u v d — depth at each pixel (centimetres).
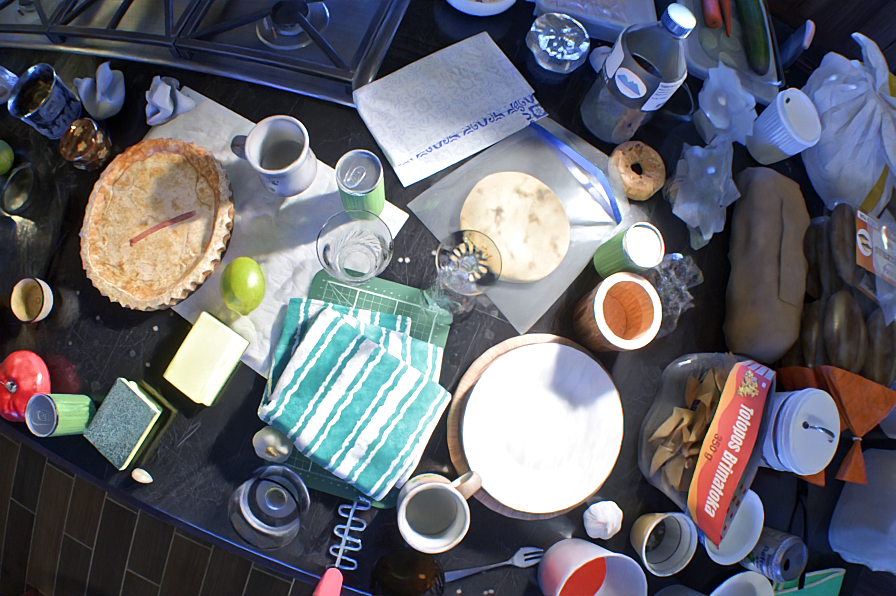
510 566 65.5
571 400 64.6
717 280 69.3
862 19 136.9
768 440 57.2
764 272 59.4
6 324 69.6
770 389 53.3
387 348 66.4
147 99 67.8
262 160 68.1
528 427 64.4
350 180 60.1
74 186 71.8
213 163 68.3
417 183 71.0
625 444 67.0
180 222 68.3
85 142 65.1
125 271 67.7
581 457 63.5
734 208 67.7
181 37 69.4
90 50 74.1
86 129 65.3
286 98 72.7
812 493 65.4
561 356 63.9
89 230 67.6
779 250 59.7
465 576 65.4
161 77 73.6
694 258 69.7
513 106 71.9
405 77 72.2
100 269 67.2
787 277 58.5
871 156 55.0
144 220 68.4
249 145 62.0
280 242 70.3
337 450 63.8
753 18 64.1
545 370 64.3
